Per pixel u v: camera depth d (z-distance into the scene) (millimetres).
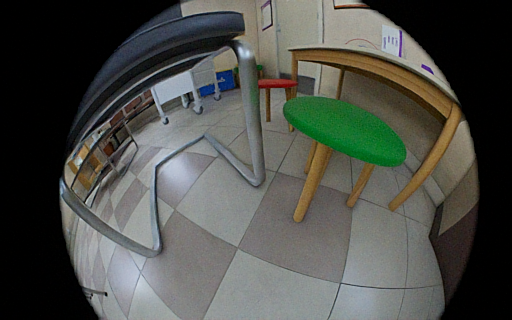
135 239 323
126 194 473
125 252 280
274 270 295
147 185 497
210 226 370
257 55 1586
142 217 385
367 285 236
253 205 409
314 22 399
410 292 163
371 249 296
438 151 117
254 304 243
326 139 142
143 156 704
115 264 230
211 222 378
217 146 587
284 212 391
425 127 283
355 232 336
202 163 547
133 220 374
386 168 499
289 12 418
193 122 911
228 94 1499
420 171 205
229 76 1548
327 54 307
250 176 456
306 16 373
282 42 939
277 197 423
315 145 355
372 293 217
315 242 332
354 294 230
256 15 738
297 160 525
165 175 525
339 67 569
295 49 404
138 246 201
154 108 1510
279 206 404
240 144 613
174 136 796
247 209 402
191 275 279
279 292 261
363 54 180
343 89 755
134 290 199
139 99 1098
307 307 231
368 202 393
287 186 448
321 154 197
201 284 267
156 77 173
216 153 583
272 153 557
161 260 293
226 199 426
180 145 684
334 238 333
